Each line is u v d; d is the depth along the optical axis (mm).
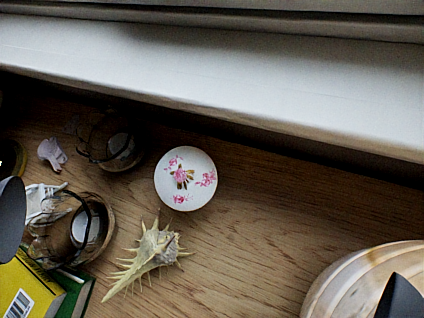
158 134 348
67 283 259
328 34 182
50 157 354
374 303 100
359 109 153
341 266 138
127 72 221
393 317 58
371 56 167
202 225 279
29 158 391
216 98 184
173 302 253
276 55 188
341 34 178
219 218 278
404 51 163
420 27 153
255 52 194
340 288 121
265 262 248
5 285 252
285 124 165
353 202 251
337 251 237
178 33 227
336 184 262
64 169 364
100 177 342
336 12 173
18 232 120
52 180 361
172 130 345
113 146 336
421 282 93
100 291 276
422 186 260
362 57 168
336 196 257
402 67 158
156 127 355
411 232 229
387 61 163
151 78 210
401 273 102
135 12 236
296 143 271
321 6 170
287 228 256
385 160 232
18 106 454
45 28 289
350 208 250
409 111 145
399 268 105
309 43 185
